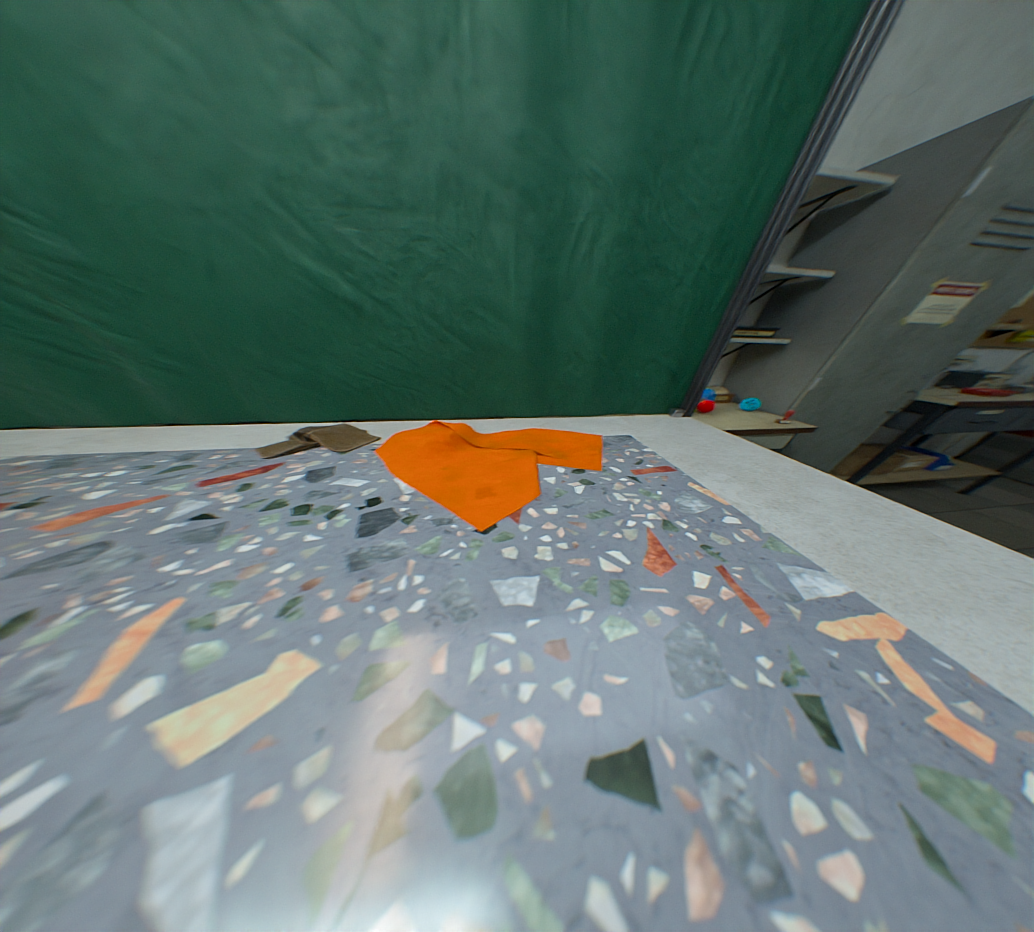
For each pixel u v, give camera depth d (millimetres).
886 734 158
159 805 128
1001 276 860
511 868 115
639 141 413
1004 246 795
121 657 183
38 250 397
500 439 559
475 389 655
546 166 418
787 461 511
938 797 137
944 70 815
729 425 1012
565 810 130
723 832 125
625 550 287
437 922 104
